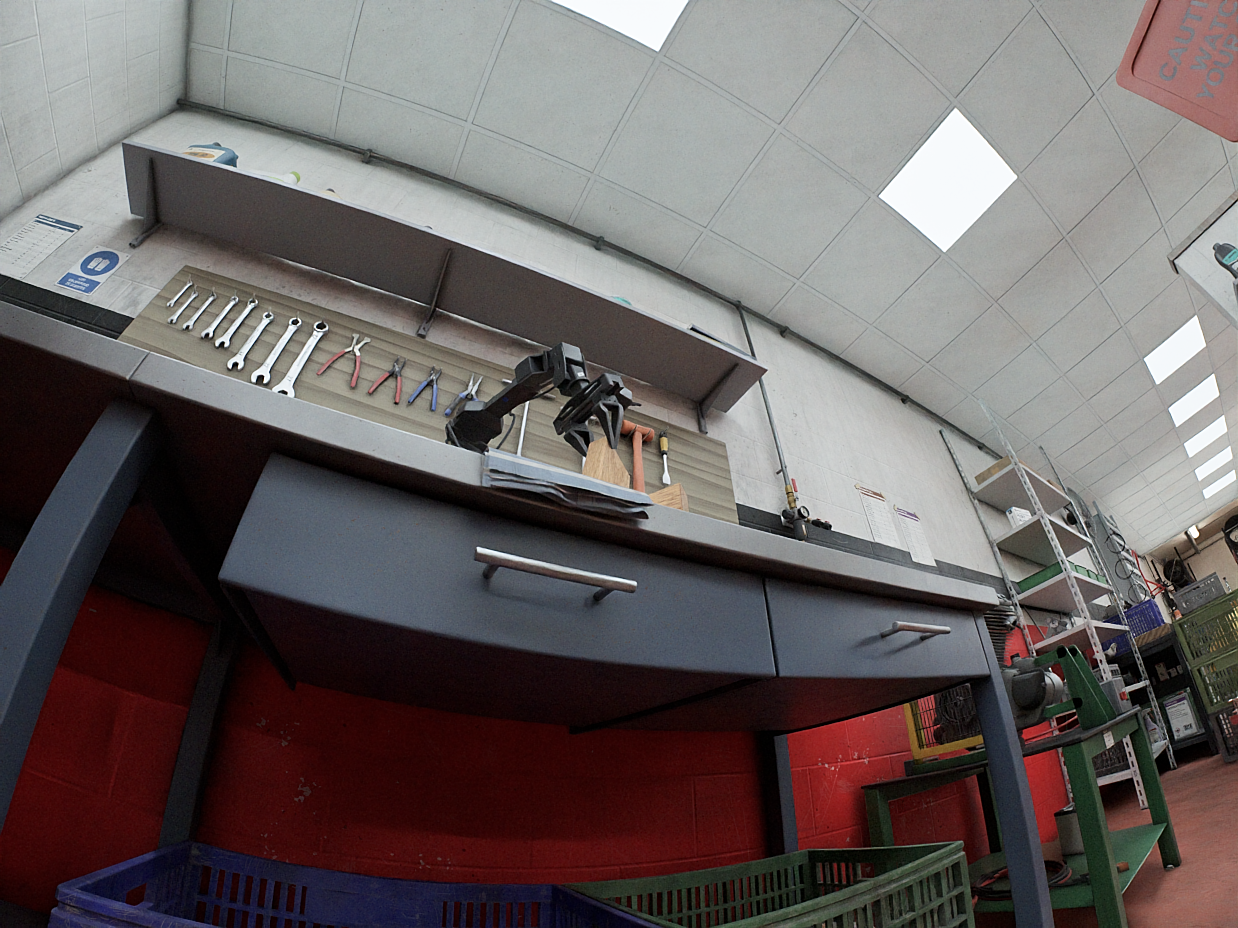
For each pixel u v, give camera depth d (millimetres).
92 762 502
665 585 518
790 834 985
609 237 2296
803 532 1663
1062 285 2338
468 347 1513
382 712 841
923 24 1414
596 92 1748
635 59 1641
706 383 1804
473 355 1503
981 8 1307
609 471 736
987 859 1133
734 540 562
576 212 2184
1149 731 2003
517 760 906
